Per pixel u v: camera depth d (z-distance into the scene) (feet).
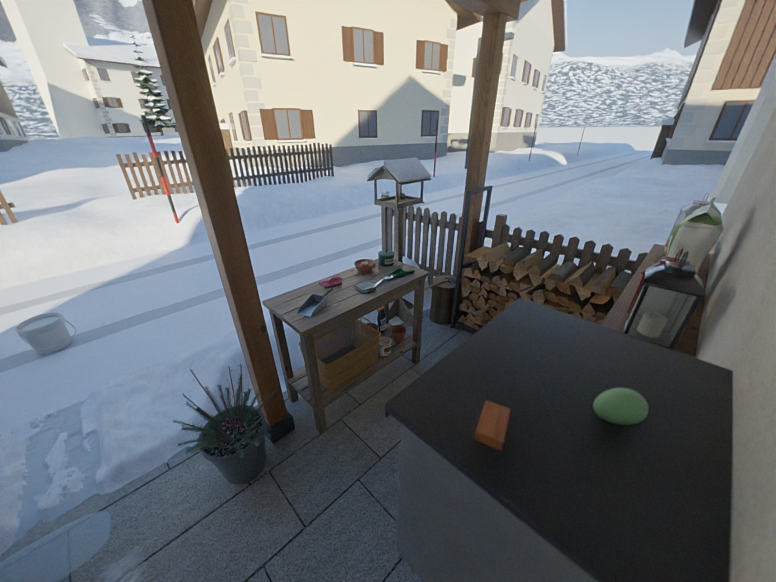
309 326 4.887
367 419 6.395
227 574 4.119
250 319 4.739
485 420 1.151
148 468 5.462
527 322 1.831
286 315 5.199
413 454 1.307
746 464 0.936
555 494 0.957
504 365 1.498
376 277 6.505
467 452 1.093
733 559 0.778
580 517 0.896
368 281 6.336
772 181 2.392
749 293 1.708
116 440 5.736
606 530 0.863
